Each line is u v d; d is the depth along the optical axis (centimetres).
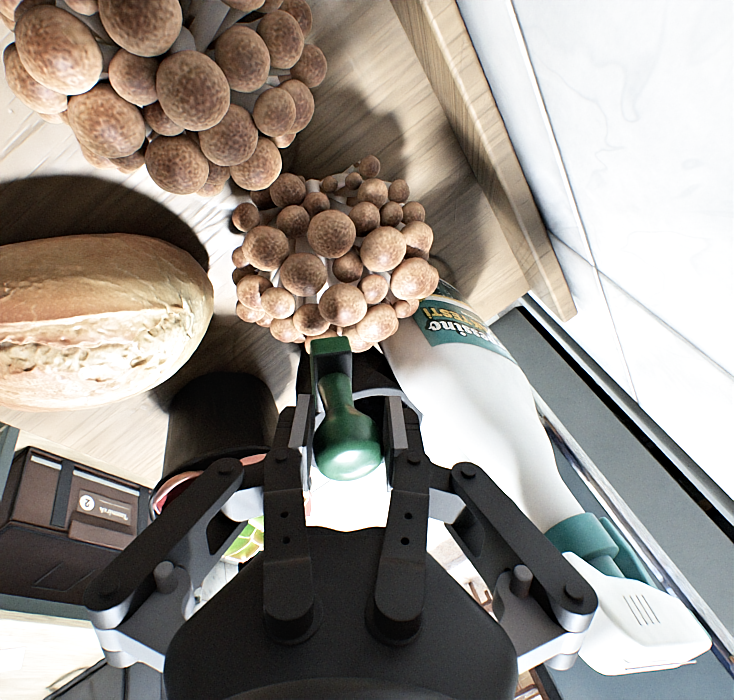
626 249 23.6
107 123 16.6
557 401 150.1
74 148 24.9
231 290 33.1
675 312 23.3
